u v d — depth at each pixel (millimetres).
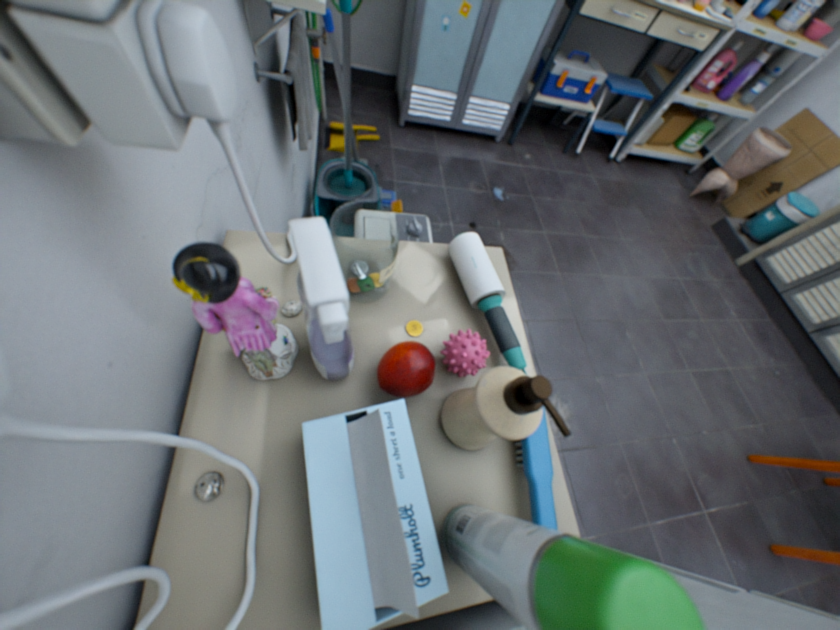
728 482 1337
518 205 1860
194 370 336
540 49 1622
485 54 1621
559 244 1787
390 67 1981
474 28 1517
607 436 1301
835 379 1700
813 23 1773
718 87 2115
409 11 1592
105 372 234
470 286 432
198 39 155
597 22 1891
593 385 1400
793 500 1373
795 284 1830
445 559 312
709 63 1968
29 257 180
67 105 162
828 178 1995
